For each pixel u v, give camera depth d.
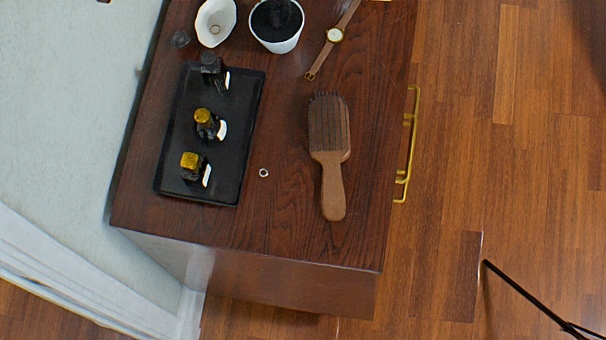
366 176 1.289
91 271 1.188
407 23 1.445
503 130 2.242
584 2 2.472
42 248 1.003
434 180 2.164
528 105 2.283
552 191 2.140
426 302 1.977
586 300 1.966
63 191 1.098
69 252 1.091
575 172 2.168
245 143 1.316
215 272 1.477
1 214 0.879
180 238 1.228
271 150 1.313
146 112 1.348
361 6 1.464
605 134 2.229
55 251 1.045
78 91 1.133
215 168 1.291
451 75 2.338
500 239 2.068
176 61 1.403
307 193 1.273
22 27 0.935
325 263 1.209
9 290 1.961
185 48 1.417
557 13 2.450
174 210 1.253
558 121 2.254
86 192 1.188
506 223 2.093
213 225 1.241
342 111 1.335
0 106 0.891
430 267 2.030
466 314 1.957
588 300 1.966
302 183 1.282
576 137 2.226
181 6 1.465
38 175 1.010
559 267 2.020
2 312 1.924
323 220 1.248
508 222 2.094
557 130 2.239
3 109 0.899
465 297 1.983
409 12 1.457
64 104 1.085
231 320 1.947
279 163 1.301
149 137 1.323
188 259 1.399
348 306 1.602
